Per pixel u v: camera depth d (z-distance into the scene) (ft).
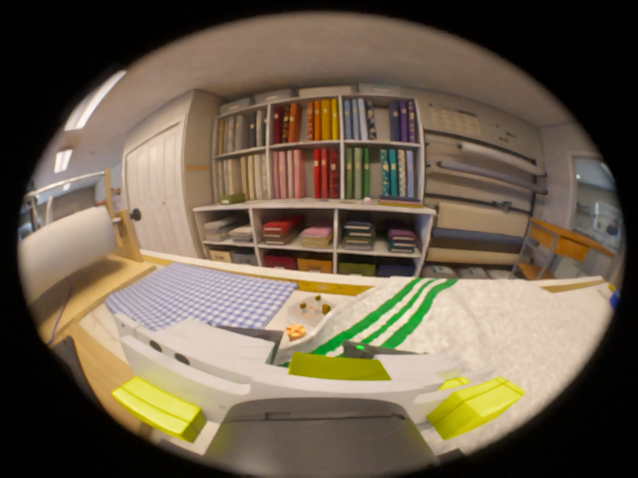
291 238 5.205
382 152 4.303
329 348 0.528
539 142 2.543
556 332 0.274
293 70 2.752
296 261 5.416
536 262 4.486
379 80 3.257
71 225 0.401
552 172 2.712
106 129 2.193
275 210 5.906
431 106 3.640
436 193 5.244
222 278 0.975
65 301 0.338
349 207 4.034
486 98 2.269
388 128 4.440
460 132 3.896
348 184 4.908
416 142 4.185
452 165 3.985
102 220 0.643
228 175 5.473
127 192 5.313
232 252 5.762
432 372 0.166
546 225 2.134
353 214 5.535
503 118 2.787
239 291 0.859
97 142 2.640
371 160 5.123
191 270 1.051
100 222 0.628
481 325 0.524
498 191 4.502
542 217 4.073
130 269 0.927
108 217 0.690
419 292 0.795
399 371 0.179
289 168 5.064
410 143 3.971
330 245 4.974
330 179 5.029
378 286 0.892
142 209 5.476
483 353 0.316
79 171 3.999
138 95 1.421
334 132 4.225
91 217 0.560
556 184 2.732
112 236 0.742
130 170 4.722
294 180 5.338
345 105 3.740
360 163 4.558
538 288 0.651
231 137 4.763
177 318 0.607
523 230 4.015
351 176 4.805
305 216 6.249
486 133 3.535
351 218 4.950
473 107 3.064
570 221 2.416
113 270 0.878
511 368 0.256
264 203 4.641
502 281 0.815
